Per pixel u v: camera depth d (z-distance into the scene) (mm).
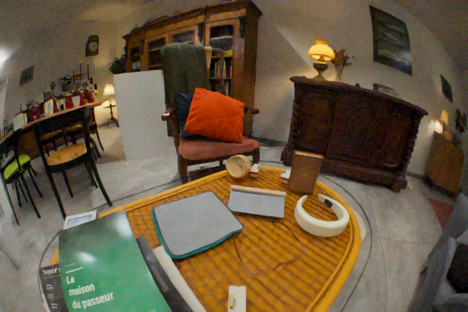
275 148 2360
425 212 988
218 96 1187
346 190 1441
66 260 173
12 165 623
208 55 1325
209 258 350
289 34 1791
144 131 1824
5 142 428
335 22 1463
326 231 370
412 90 1292
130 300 155
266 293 279
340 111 1434
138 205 497
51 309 77
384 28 1140
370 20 1204
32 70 1370
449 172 940
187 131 1074
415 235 797
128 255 218
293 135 1713
